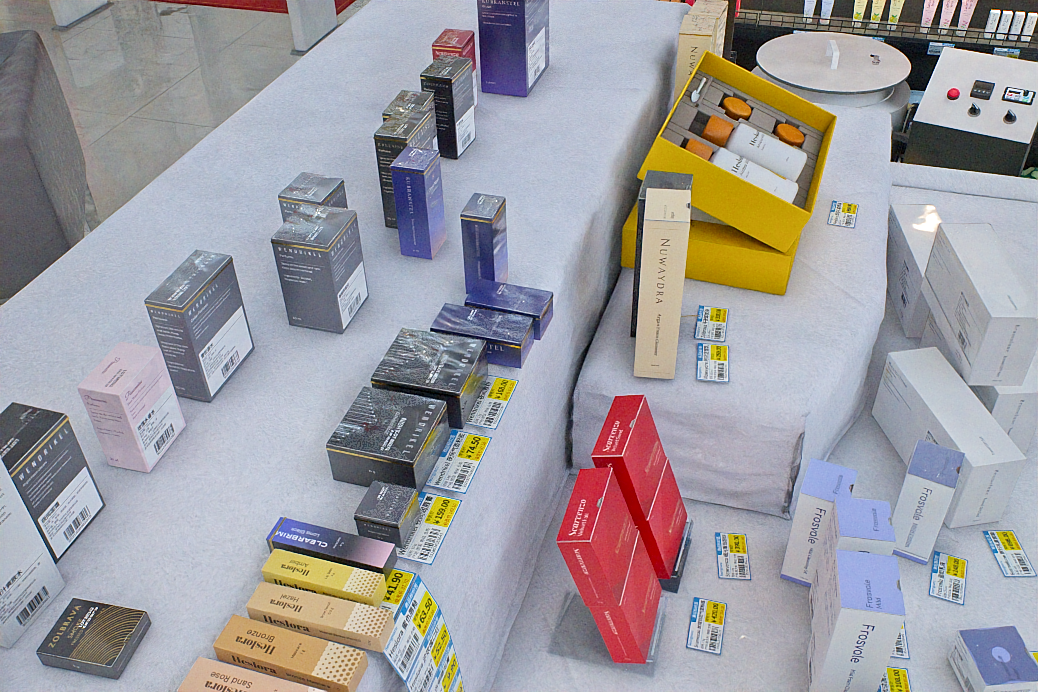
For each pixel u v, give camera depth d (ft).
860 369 4.191
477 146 4.223
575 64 4.890
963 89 8.083
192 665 2.243
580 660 3.481
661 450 3.641
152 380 2.673
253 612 2.300
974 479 3.724
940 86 8.154
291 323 3.236
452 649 2.577
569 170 4.032
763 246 4.092
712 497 4.046
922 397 3.983
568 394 3.963
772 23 9.932
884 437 4.320
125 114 12.919
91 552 2.514
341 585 2.322
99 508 2.608
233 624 2.259
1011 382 4.011
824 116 4.596
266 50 14.532
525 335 3.009
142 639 2.303
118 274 3.516
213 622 2.336
